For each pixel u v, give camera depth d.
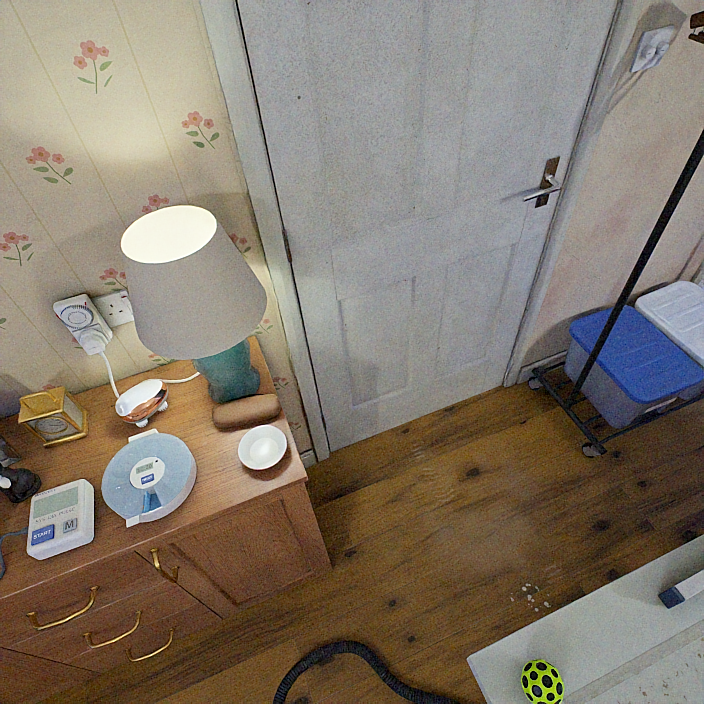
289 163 0.990
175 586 1.182
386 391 1.775
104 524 0.972
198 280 0.813
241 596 1.425
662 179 1.497
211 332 0.869
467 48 0.962
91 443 1.100
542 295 1.676
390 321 1.488
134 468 1.003
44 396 1.053
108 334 1.063
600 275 1.756
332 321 1.380
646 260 1.301
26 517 0.993
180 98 0.827
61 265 0.955
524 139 1.185
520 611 1.524
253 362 1.227
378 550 1.674
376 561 1.650
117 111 0.805
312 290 1.265
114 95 0.787
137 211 0.937
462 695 1.394
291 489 1.054
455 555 1.647
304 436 1.758
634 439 1.886
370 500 1.793
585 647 0.780
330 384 1.595
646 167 1.427
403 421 1.975
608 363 1.673
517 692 0.748
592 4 0.998
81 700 1.444
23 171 0.814
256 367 1.216
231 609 1.461
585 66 1.098
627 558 1.606
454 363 1.812
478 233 1.354
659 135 1.351
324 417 1.712
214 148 0.908
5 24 0.677
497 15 0.942
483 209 1.295
